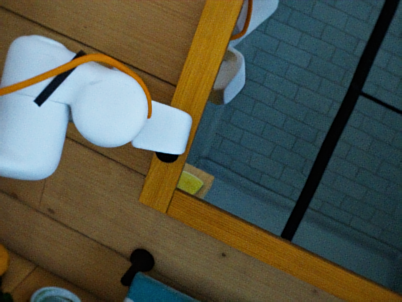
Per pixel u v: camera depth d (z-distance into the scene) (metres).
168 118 0.894
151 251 1.295
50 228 1.352
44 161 0.736
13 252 1.400
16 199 1.357
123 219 1.289
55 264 1.381
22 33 1.216
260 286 1.250
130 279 1.241
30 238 1.377
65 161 1.283
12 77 0.731
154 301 1.218
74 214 1.320
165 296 1.218
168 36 1.134
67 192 1.307
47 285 1.356
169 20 1.124
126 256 1.320
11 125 0.725
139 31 1.147
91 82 0.738
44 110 0.730
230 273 1.259
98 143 0.745
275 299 1.250
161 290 1.222
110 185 1.271
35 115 0.726
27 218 1.361
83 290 1.378
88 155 1.263
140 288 1.222
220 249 1.247
